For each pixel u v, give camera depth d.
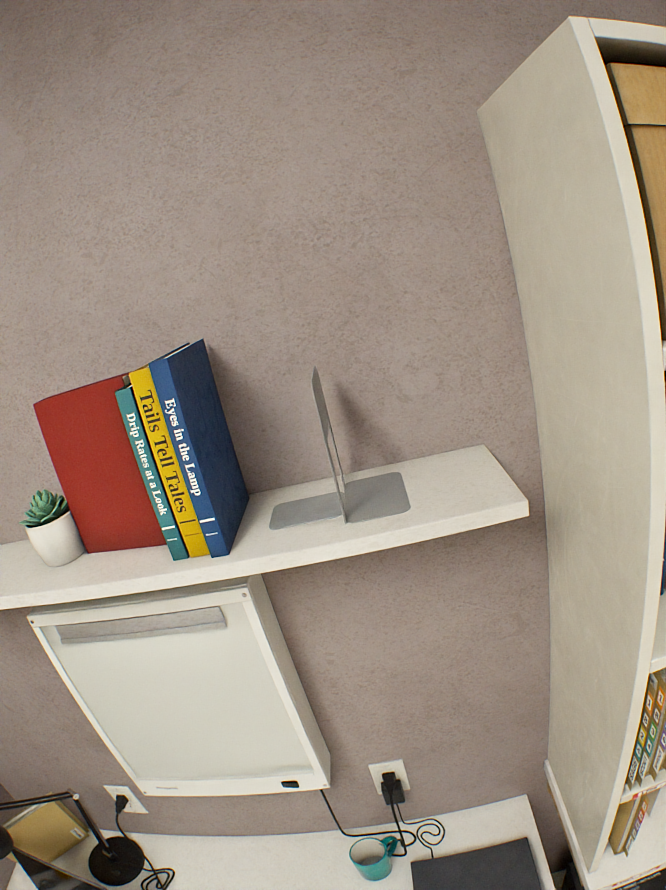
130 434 0.565
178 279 0.674
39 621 0.747
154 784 0.864
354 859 0.918
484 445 0.747
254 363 0.714
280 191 0.641
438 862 0.883
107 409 0.607
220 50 0.567
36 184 0.615
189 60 0.569
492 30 0.559
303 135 0.616
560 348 0.583
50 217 0.634
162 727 0.830
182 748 0.849
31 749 0.986
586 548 0.626
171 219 0.647
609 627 0.574
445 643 0.869
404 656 0.876
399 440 0.753
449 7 0.548
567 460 0.644
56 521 0.645
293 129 0.612
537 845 0.888
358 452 0.757
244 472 0.764
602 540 0.566
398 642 0.866
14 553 0.744
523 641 0.875
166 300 0.683
